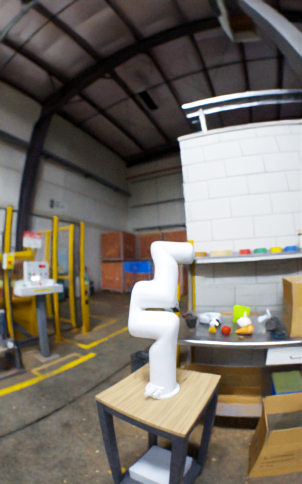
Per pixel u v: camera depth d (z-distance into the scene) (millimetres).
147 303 660
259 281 1619
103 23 3275
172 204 10486
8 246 2191
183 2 2627
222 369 1470
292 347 817
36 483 369
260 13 937
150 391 555
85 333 3260
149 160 11395
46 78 4981
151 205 11062
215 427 987
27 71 4389
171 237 8962
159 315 621
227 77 5565
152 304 657
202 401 509
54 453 678
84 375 1846
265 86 5664
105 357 2360
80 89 5100
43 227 6544
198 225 1941
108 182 9748
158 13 3080
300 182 1483
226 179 1838
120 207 11144
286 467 362
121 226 11116
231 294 1729
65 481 458
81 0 2295
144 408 495
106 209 9980
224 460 637
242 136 1775
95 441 879
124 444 875
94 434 953
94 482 499
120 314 4761
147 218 11105
